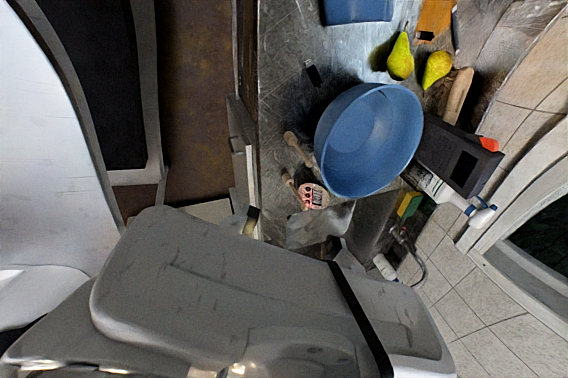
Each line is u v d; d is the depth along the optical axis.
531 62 0.408
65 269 0.388
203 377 0.079
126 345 0.067
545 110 0.401
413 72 0.440
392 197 0.759
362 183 0.493
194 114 1.149
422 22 0.369
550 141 0.391
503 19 0.421
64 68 0.236
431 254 0.776
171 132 1.157
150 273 0.083
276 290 0.106
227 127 1.270
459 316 0.664
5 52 0.205
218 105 1.170
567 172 0.379
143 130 0.874
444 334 0.732
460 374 0.686
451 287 0.692
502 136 0.475
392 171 0.479
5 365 0.058
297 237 1.001
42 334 0.062
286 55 0.338
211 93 1.115
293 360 0.080
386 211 0.802
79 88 0.261
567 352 0.452
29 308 0.335
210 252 0.108
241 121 0.790
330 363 0.085
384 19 0.338
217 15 0.884
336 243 0.179
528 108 0.421
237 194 1.380
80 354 0.061
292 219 0.909
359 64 0.390
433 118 0.484
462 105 0.544
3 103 0.225
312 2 0.295
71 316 0.067
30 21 0.205
